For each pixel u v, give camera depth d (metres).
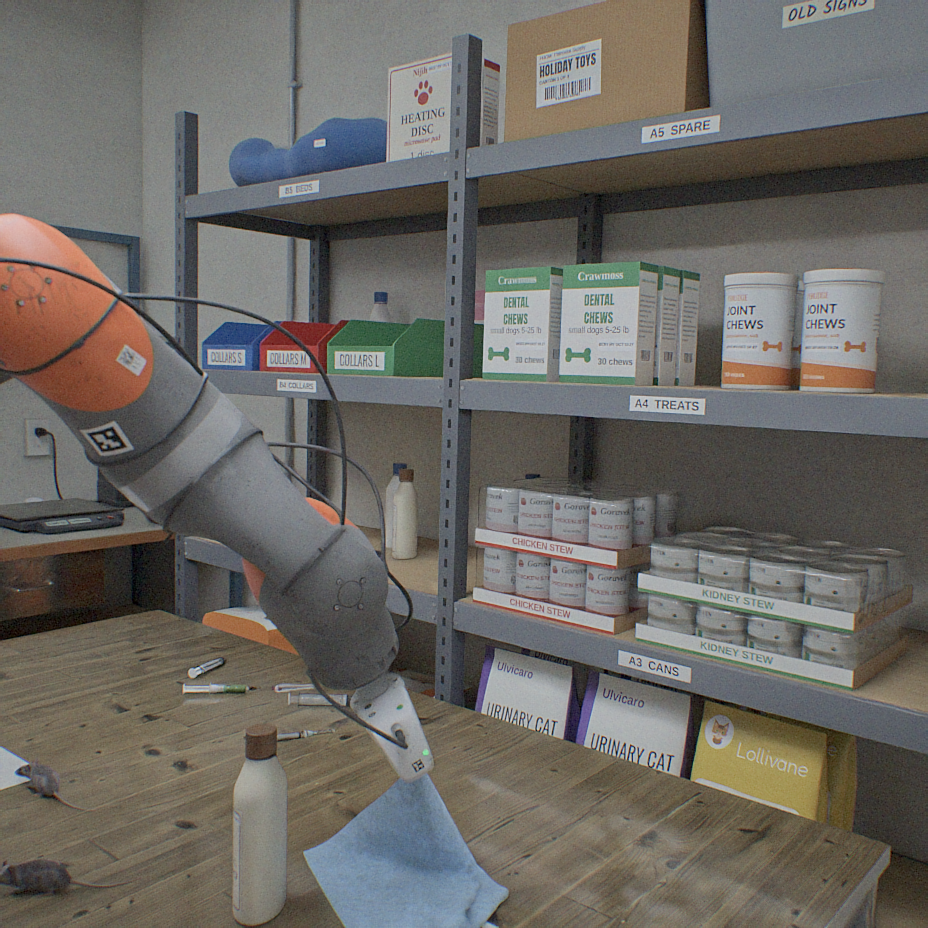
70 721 1.558
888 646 1.474
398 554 2.133
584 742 1.630
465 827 1.237
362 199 2.174
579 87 1.593
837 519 1.767
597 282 1.555
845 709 1.306
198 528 0.894
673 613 1.501
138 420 0.838
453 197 1.717
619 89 1.548
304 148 2.031
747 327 1.392
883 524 1.714
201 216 2.236
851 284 1.299
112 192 3.158
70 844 1.164
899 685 1.353
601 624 1.580
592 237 2.022
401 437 2.496
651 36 1.509
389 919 1.019
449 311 1.737
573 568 1.625
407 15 2.405
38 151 2.962
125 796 1.296
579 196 2.037
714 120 1.386
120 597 3.302
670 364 1.603
